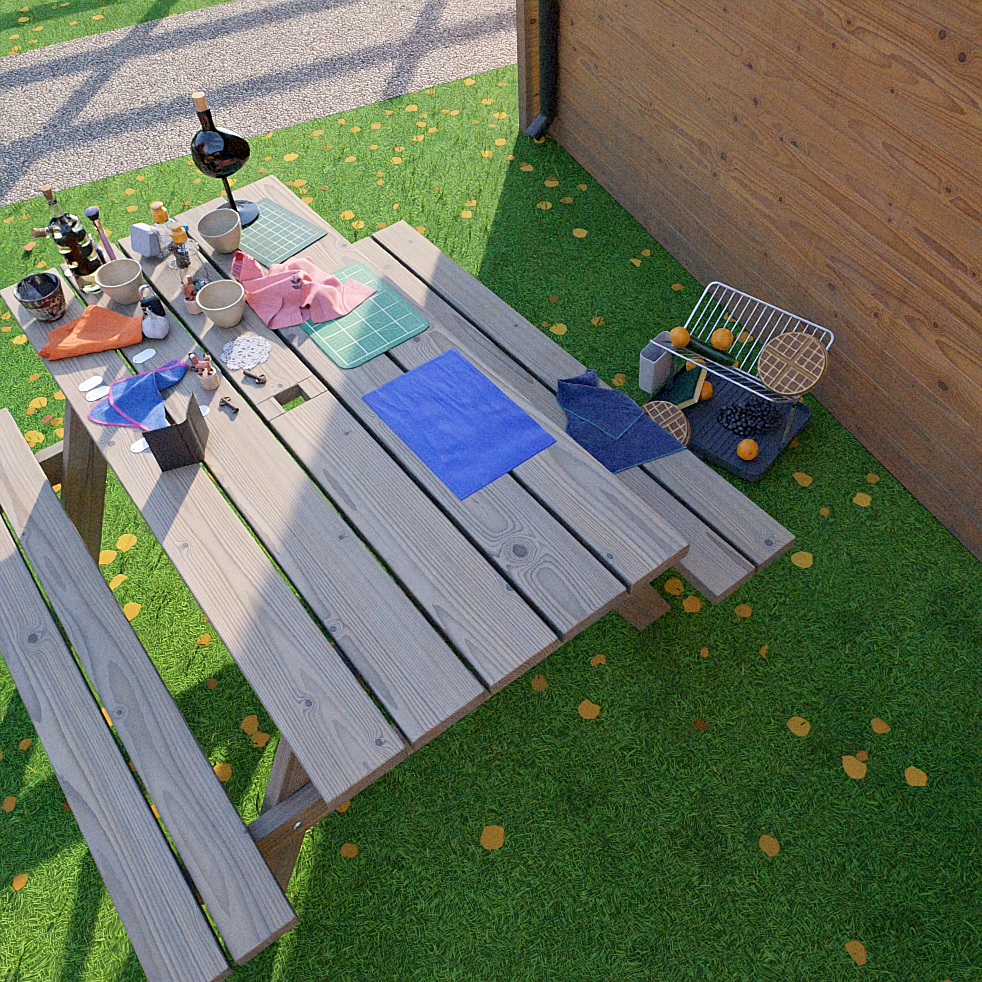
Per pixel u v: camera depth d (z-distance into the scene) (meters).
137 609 2.373
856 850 1.895
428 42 4.331
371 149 3.750
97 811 1.587
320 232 2.133
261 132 3.883
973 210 1.948
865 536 2.395
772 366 2.425
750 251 2.748
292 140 3.829
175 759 1.640
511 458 1.657
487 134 3.775
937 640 2.192
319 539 1.565
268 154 3.748
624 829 1.948
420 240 2.597
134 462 1.702
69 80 4.283
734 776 2.008
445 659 1.405
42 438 2.790
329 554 1.544
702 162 2.810
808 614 2.256
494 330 2.333
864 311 2.379
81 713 1.709
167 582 2.423
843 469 2.543
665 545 1.517
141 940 1.449
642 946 1.802
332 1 4.681
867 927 1.802
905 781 1.981
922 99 1.965
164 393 1.818
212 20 4.615
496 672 1.385
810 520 2.438
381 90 4.059
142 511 1.626
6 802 2.061
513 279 3.158
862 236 2.285
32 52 4.494
